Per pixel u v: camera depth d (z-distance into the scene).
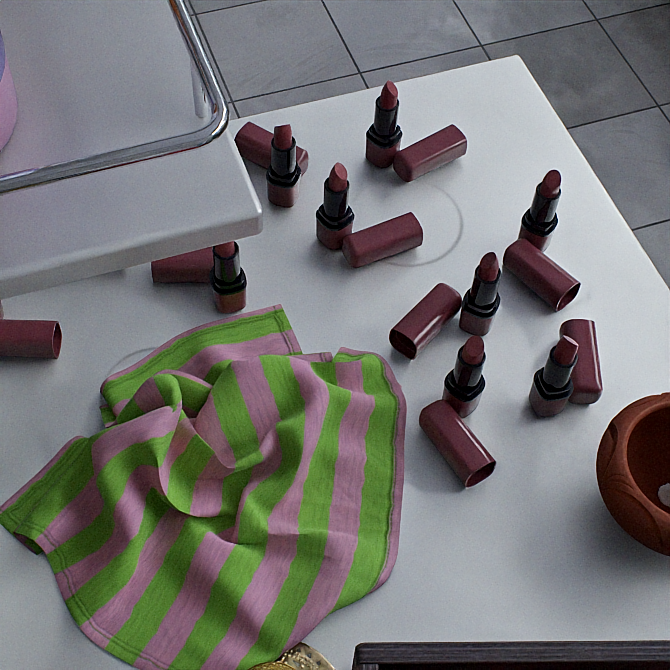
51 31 0.423
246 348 0.711
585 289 0.749
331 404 0.663
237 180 0.384
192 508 0.635
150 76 0.411
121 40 0.422
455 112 0.837
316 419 0.650
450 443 0.655
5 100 0.377
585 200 0.793
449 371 0.708
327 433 0.666
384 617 0.617
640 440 0.665
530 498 0.660
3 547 0.632
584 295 0.746
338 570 0.616
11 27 0.424
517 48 2.143
